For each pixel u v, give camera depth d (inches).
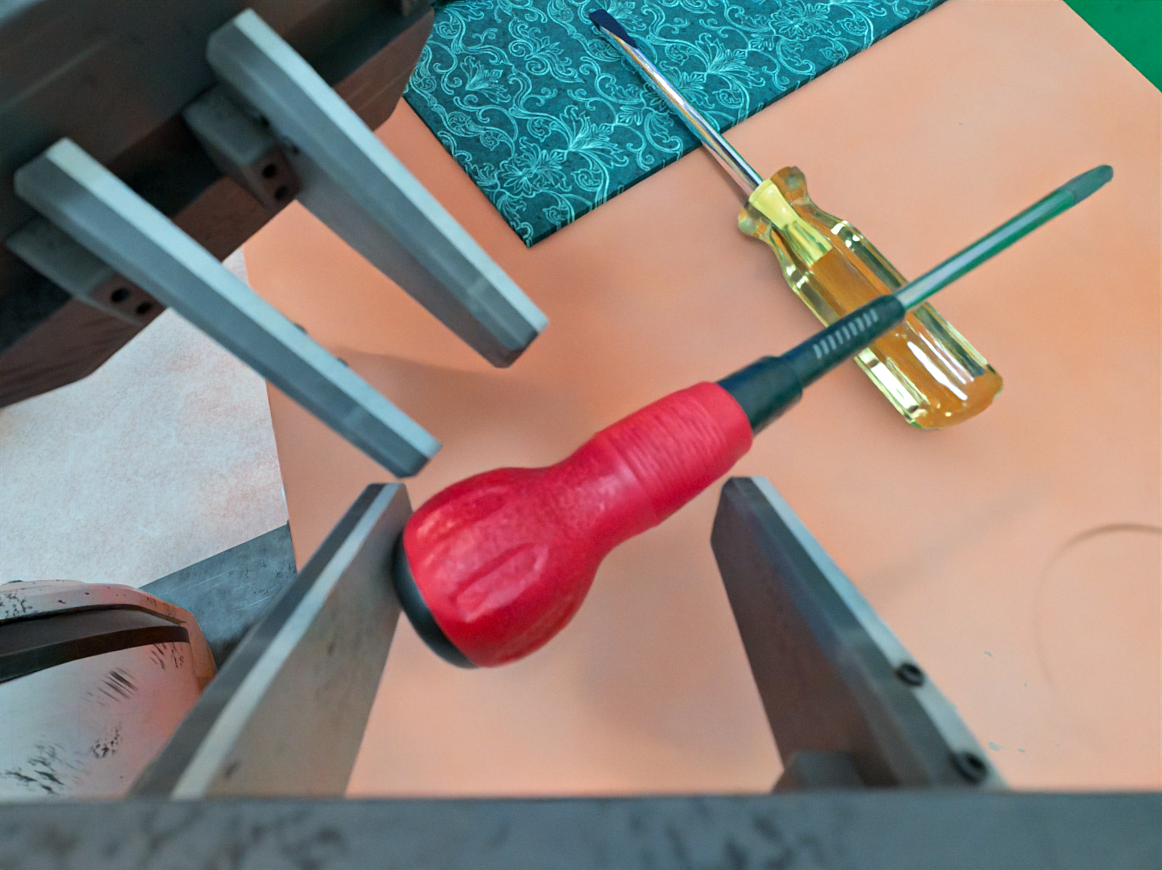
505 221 8.57
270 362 2.47
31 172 2.08
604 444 3.40
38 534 30.85
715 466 3.39
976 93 9.27
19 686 6.58
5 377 2.85
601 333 7.80
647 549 6.70
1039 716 5.94
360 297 8.14
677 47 9.65
